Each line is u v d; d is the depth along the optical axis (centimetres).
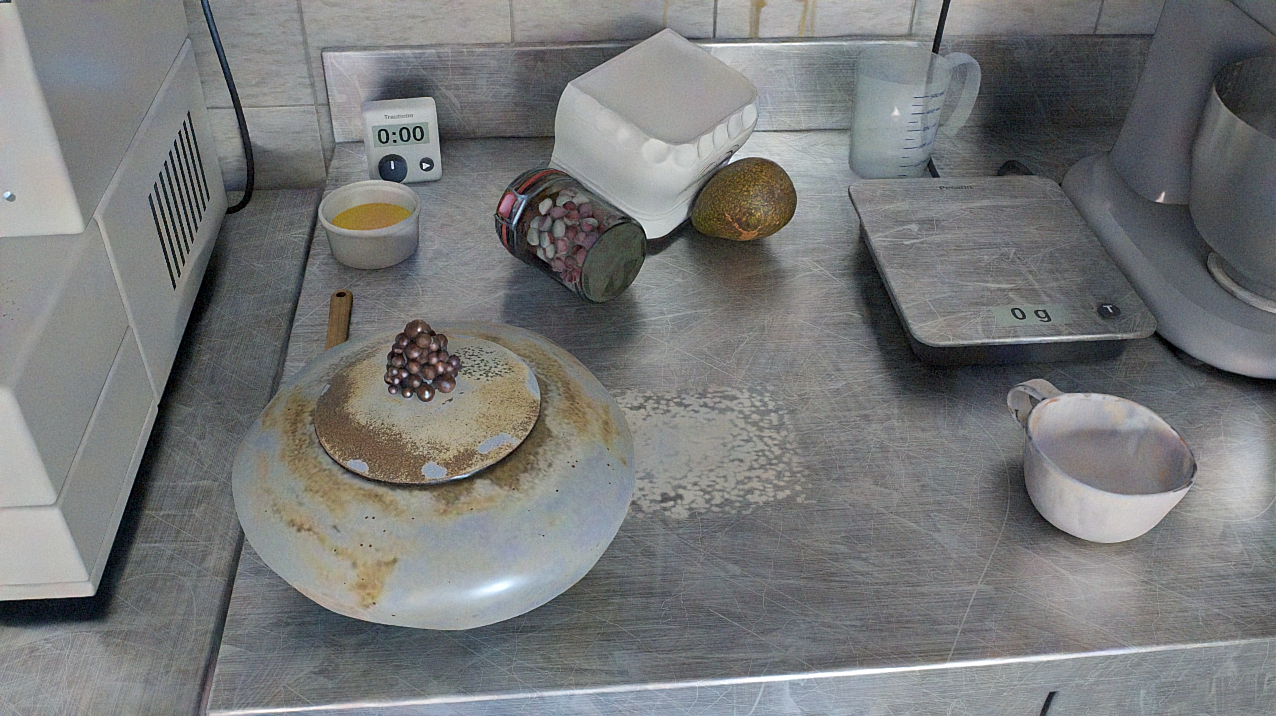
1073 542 75.8
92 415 76.3
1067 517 73.9
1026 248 96.2
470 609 61.1
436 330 74.7
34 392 67.0
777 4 113.4
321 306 94.8
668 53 103.6
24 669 72.0
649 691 66.7
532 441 66.1
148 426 86.7
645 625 69.8
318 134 117.6
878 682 68.4
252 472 65.7
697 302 96.3
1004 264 94.3
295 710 64.9
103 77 80.0
